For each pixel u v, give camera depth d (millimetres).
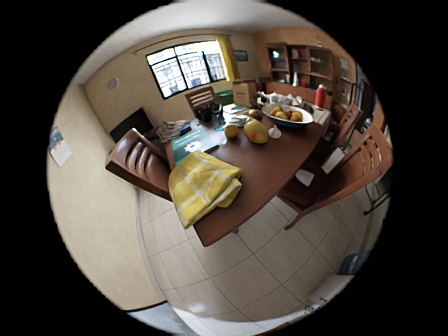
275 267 497
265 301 266
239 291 411
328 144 604
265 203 243
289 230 680
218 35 783
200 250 747
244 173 320
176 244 810
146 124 1283
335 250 308
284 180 268
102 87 499
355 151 201
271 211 854
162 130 642
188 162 380
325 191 419
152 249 772
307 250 484
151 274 522
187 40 756
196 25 469
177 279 535
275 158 330
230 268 591
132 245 638
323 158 548
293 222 535
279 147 360
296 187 481
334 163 908
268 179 285
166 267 627
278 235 687
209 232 224
